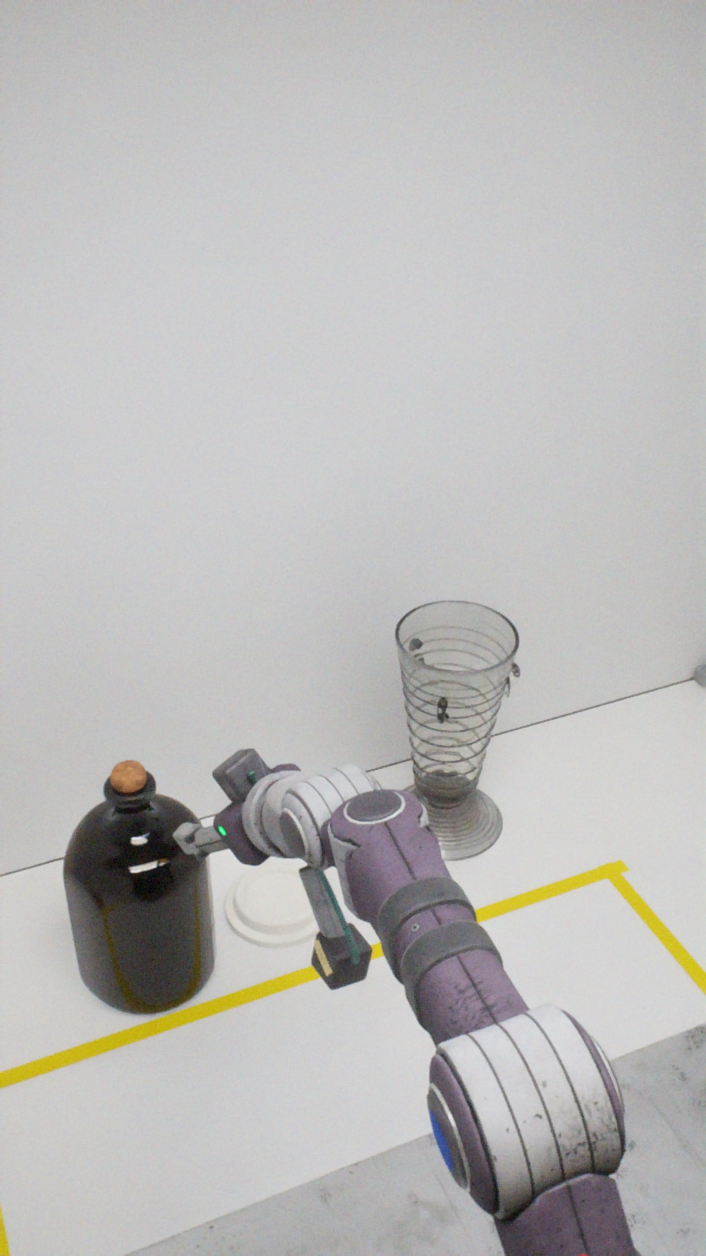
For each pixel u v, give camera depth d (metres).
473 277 0.961
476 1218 0.812
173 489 0.951
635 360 1.070
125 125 0.796
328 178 0.870
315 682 1.114
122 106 0.789
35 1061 0.925
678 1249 0.796
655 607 1.249
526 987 0.987
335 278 0.913
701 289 1.059
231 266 0.875
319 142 0.854
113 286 0.848
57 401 0.875
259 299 0.897
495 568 1.131
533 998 0.978
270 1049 0.936
